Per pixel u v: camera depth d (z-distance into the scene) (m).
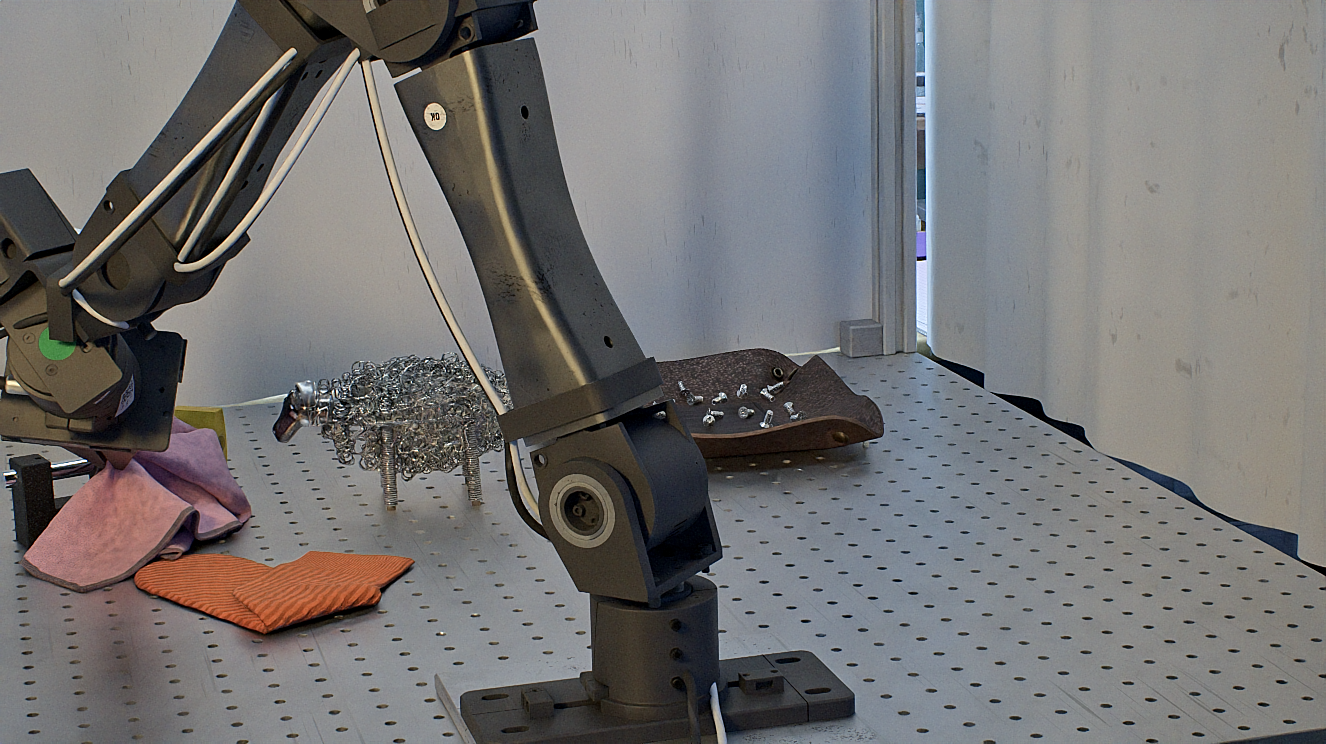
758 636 1.320
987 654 1.311
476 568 1.484
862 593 1.417
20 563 1.499
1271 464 1.514
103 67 1.838
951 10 1.929
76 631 1.388
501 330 1.176
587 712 1.189
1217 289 1.534
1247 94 1.480
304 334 1.940
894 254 2.006
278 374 1.938
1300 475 1.496
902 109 1.984
